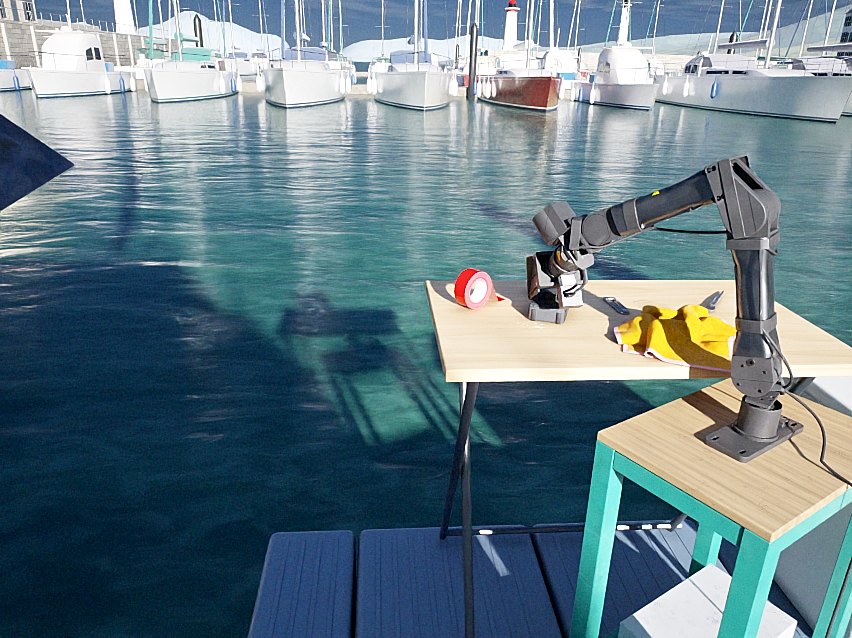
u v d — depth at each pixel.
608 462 1.098
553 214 1.207
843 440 1.097
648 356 1.195
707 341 1.266
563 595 1.645
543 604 1.615
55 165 1.275
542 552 1.797
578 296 1.257
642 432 1.106
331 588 1.645
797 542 1.608
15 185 1.198
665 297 1.513
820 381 1.530
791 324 1.371
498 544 1.813
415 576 1.693
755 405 1.072
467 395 1.238
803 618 1.594
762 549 0.889
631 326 1.274
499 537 1.840
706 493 0.951
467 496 1.491
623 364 1.167
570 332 1.301
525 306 1.435
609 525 1.152
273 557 1.745
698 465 1.018
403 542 1.811
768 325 1.018
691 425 1.132
